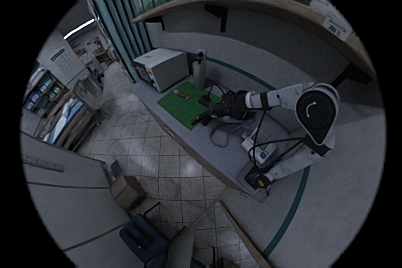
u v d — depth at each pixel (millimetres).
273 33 219
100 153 1265
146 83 722
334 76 144
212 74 659
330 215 69
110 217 572
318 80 211
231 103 292
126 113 1663
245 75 491
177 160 1277
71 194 339
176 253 464
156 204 916
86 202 444
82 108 964
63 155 454
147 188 1088
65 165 430
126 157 1266
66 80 994
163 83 591
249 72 458
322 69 171
